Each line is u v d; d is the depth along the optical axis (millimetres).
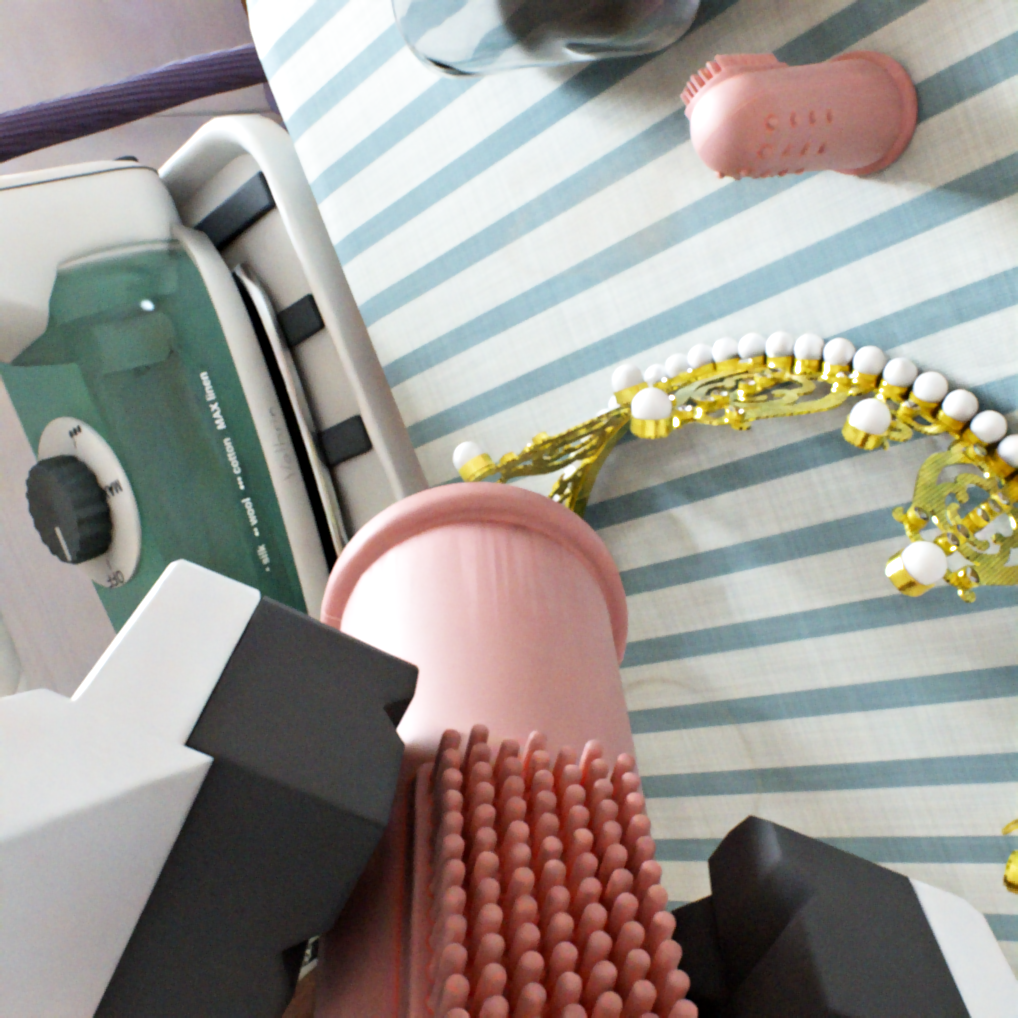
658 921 52
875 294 262
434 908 53
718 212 282
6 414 1100
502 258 333
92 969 50
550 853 55
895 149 245
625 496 330
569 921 51
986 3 228
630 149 293
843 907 61
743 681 322
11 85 1175
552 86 303
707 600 321
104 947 50
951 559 269
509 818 57
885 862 308
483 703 68
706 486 309
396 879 58
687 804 351
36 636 1074
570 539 90
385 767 53
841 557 289
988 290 245
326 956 59
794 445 288
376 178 357
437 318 358
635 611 341
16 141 701
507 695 69
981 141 237
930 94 240
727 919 65
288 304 431
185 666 52
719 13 266
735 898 66
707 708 333
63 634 1091
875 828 307
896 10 240
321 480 435
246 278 428
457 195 337
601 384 323
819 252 268
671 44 276
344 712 55
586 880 53
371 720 56
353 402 423
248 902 51
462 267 344
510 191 323
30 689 385
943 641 277
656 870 55
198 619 56
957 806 288
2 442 1091
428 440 378
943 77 238
